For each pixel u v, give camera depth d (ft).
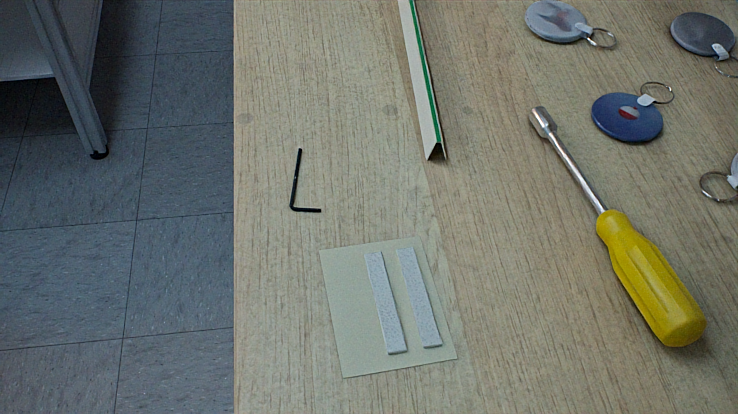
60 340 4.455
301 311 1.418
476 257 1.521
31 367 4.327
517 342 1.386
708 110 1.865
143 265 4.856
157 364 4.365
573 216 1.606
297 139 1.746
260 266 1.489
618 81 1.934
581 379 1.337
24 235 4.997
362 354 1.356
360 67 1.942
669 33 2.091
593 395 1.316
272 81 1.891
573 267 1.511
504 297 1.455
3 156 5.501
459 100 1.862
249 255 1.507
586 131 1.797
